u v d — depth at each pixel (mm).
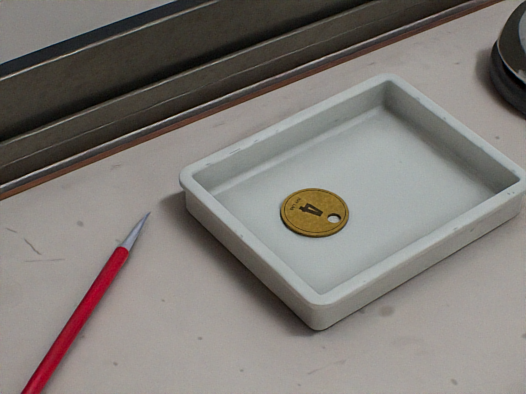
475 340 565
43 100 621
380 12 715
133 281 585
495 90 694
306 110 641
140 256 596
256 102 680
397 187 629
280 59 691
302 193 621
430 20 743
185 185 600
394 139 655
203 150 651
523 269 597
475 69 707
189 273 589
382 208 618
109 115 643
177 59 657
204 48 663
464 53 717
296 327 568
